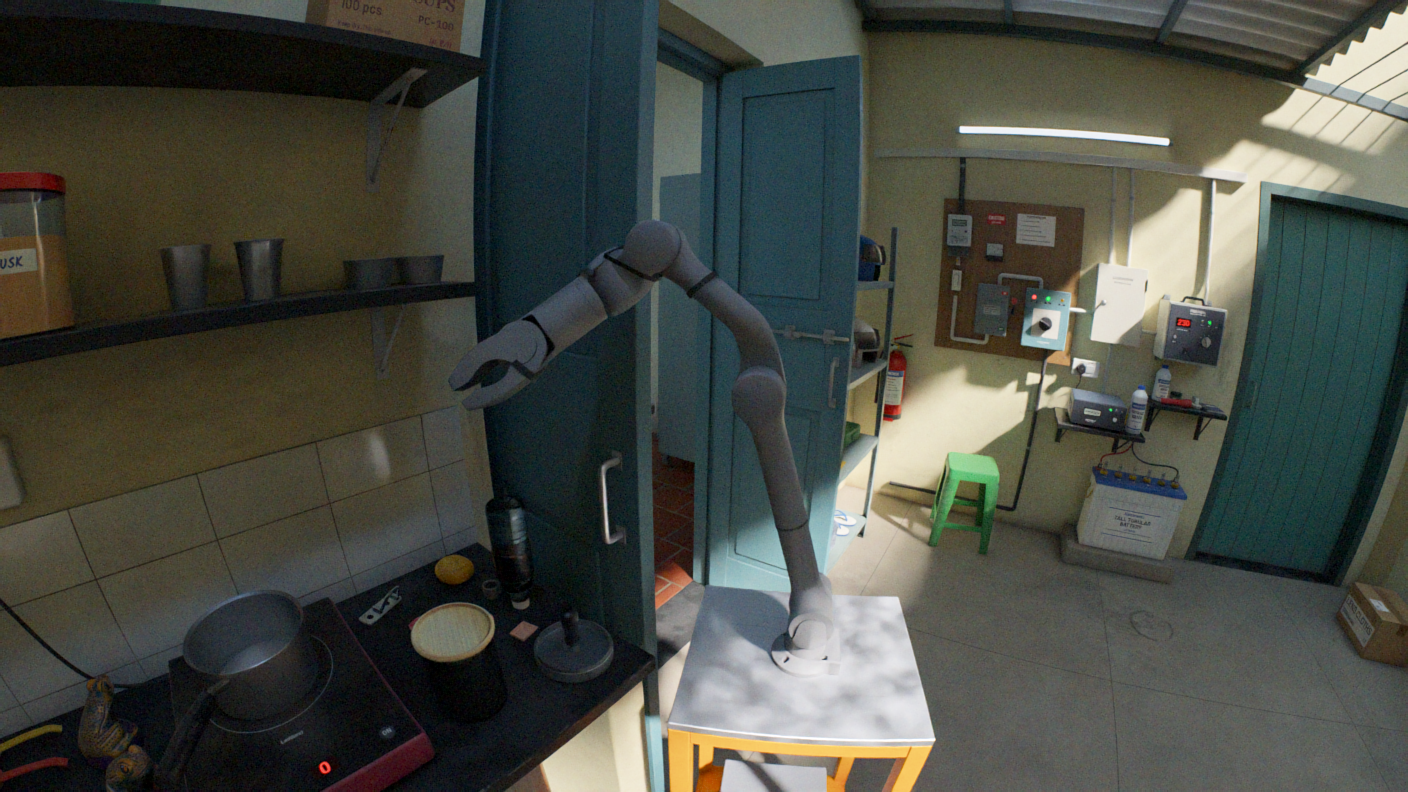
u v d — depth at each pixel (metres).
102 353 0.369
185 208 0.437
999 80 2.167
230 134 0.465
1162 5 1.328
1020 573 2.098
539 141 0.782
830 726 0.574
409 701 0.525
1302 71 1.115
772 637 0.763
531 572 0.743
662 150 3.517
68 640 0.304
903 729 0.556
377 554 0.752
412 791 0.396
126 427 0.403
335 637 0.540
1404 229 1.052
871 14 2.287
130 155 0.357
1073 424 2.040
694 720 0.590
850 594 2.061
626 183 0.678
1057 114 2.038
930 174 2.515
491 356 0.556
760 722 0.587
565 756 0.779
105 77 0.286
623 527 0.816
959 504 2.608
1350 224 1.256
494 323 0.961
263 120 0.500
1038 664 1.500
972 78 2.247
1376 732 0.625
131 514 0.403
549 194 0.786
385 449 0.756
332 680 0.466
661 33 1.321
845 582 2.151
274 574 0.590
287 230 0.571
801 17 1.783
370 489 0.737
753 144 1.605
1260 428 1.726
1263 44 1.171
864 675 0.666
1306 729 0.794
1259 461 1.740
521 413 0.939
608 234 0.715
